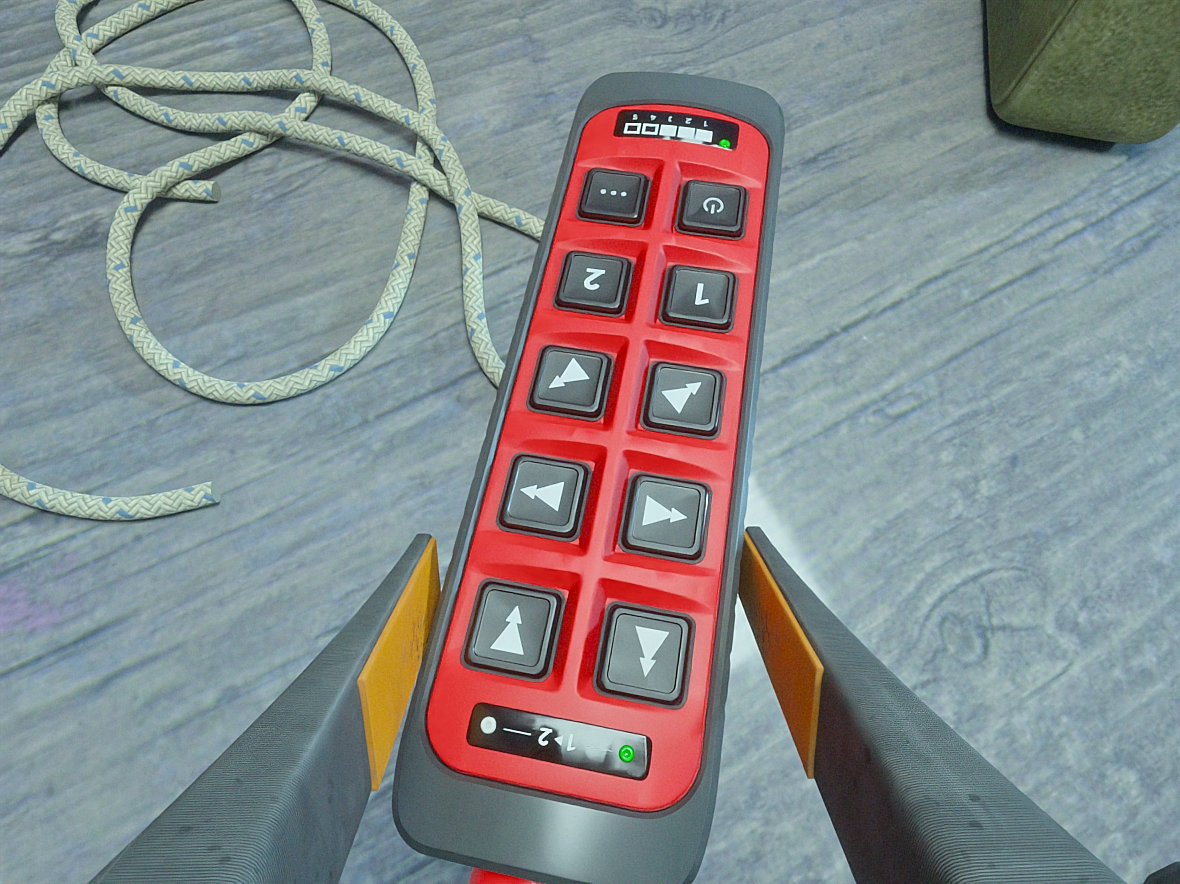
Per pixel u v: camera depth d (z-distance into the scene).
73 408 0.328
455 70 0.419
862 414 0.344
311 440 0.327
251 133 0.382
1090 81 0.370
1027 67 0.379
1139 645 0.306
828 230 0.385
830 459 0.334
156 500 0.303
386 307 0.344
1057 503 0.330
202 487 0.306
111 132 0.391
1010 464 0.337
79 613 0.293
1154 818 0.280
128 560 0.302
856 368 0.353
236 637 0.292
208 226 0.370
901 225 0.389
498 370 0.333
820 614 0.124
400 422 0.332
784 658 0.129
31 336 0.341
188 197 0.370
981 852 0.075
